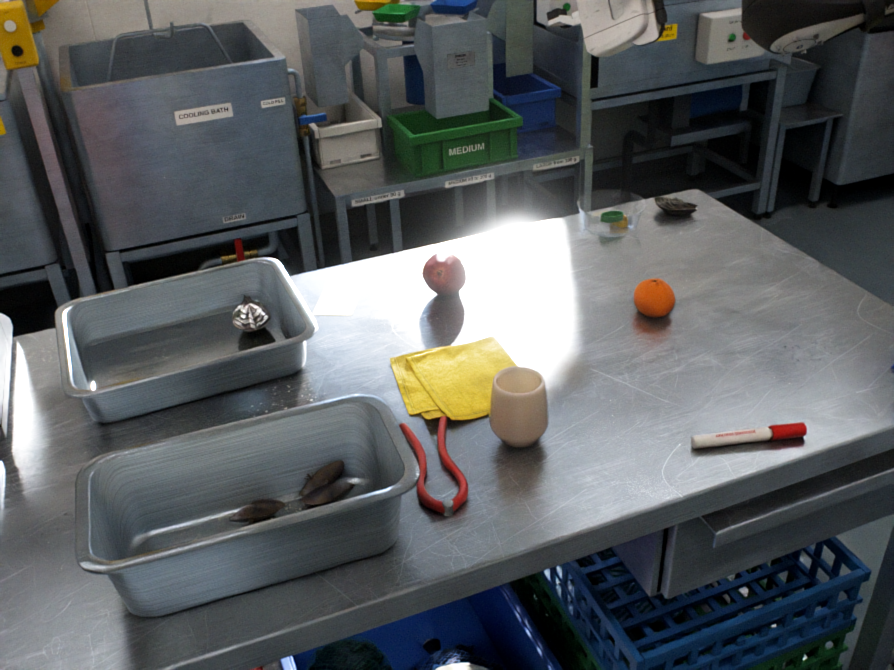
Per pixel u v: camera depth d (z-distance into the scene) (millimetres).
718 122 3469
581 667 1443
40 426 1120
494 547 909
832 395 1097
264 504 945
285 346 1136
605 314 1286
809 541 1136
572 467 1007
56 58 2904
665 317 1271
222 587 850
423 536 927
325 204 3519
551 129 3104
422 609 888
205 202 2630
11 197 2418
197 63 2953
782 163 4073
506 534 923
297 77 2621
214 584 844
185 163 2552
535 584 1535
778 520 1025
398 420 1096
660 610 1385
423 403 1120
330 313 1324
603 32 937
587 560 1602
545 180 3657
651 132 3456
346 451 988
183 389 1127
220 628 836
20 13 2115
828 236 3429
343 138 2855
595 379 1150
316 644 856
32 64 2180
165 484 931
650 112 3419
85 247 3247
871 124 3437
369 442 980
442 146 2757
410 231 3637
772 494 1039
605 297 1327
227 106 2516
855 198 3715
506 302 1328
